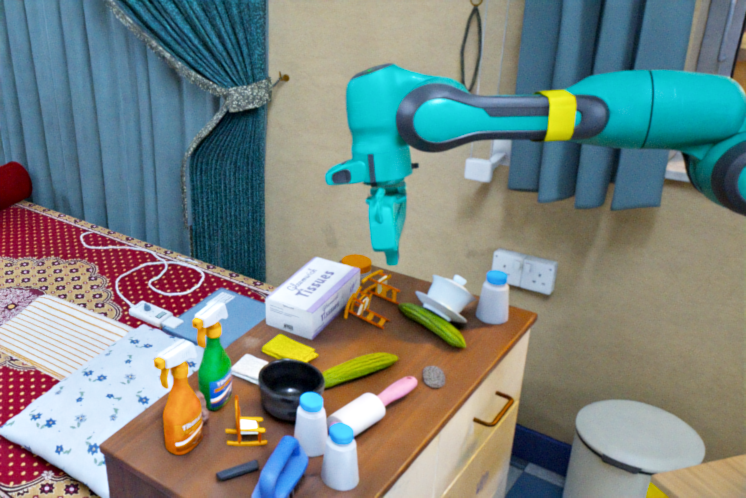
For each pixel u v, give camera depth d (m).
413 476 1.449
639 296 1.947
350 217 2.482
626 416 1.912
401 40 2.152
